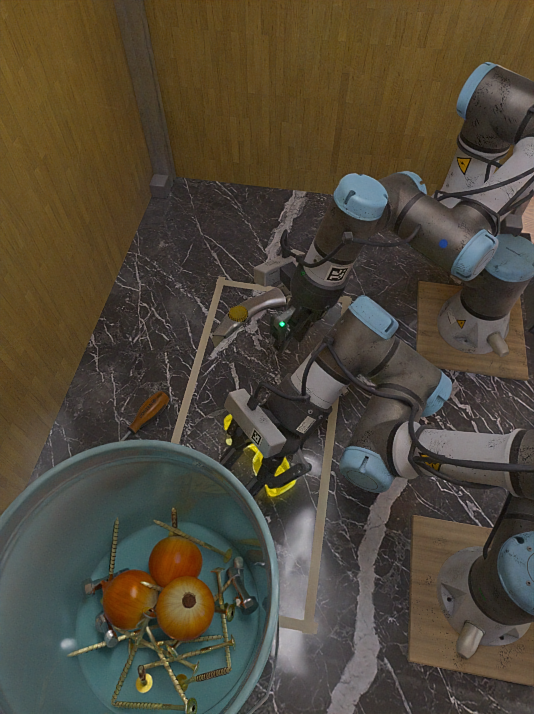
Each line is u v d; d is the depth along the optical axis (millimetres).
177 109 1093
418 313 1010
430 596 741
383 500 826
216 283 1067
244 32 937
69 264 876
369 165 1125
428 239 638
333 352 604
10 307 729
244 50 964
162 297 1049
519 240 830
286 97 1027
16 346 757
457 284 1061
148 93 1030
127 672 675
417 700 684
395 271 1081
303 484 841
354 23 892
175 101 1078
